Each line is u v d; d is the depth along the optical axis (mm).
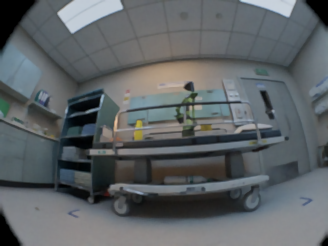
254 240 383
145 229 693
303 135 1486
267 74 1929
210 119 1822
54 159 1431
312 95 1415
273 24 1127
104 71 2413
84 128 1512
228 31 1558
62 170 1328
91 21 1194
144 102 2028
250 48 1825
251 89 1925
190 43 1914
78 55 1781
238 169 1032
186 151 905
